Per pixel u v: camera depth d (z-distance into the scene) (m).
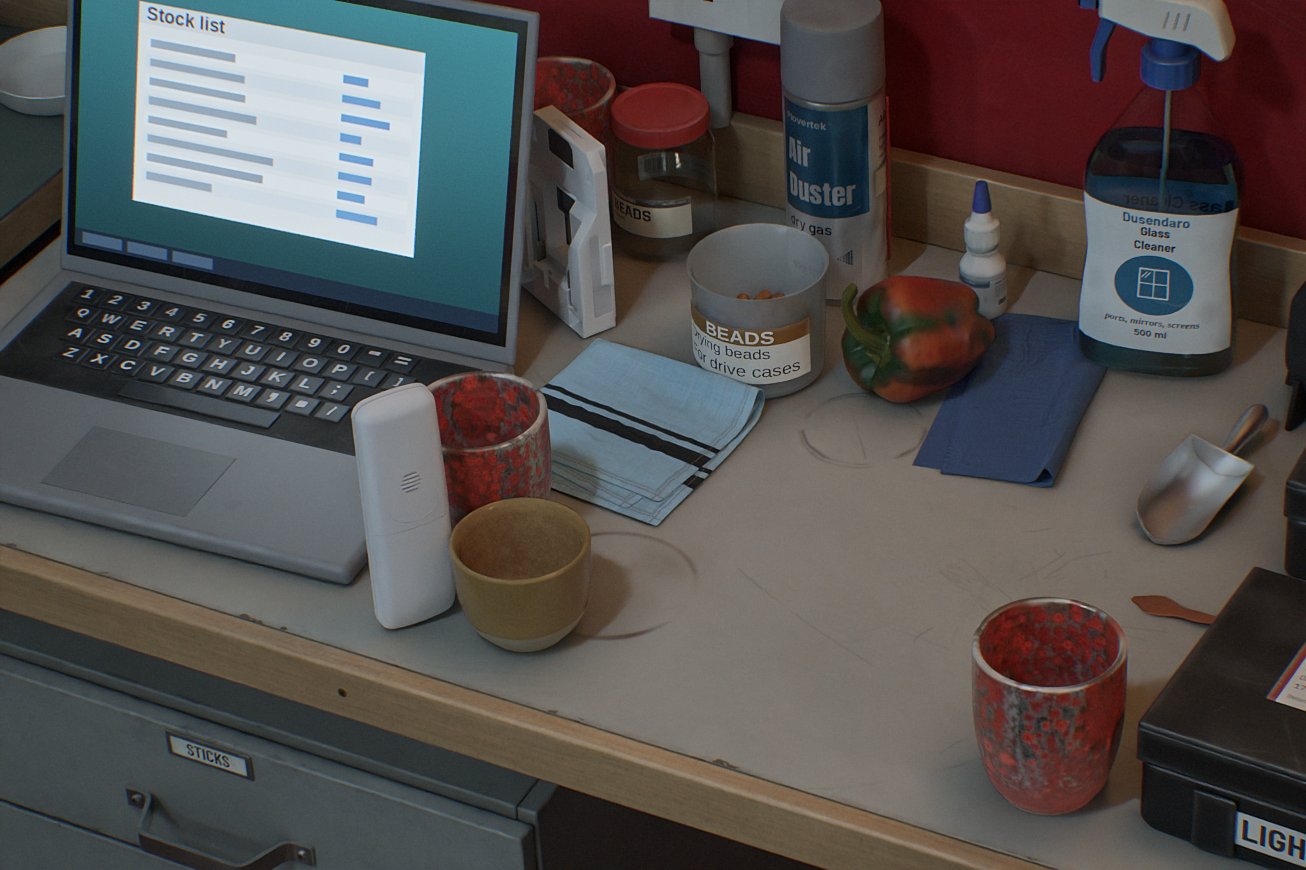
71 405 2.273
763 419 2.252
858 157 2.289
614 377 2.287
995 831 1.937
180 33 2.315
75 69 2.354
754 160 2.434
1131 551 2.127
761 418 2.253
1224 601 2.085
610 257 2.308
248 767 2.213
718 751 2.001
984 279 2.309
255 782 2.220
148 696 2.250
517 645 2.062
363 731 2.204
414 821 2.167
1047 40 2.290
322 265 2.319
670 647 2.076
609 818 2.232
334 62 2.275
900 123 2.380
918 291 2.228
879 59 2.264
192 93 2.323
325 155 2.296
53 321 2.351
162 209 2.356
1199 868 1.907
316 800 2.201
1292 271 2.277
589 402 2.269
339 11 2.264
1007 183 2.347
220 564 2.160
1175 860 1.912
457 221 2.271
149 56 2.328
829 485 2.194
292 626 2.109
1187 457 2.177
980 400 2.254
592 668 2.064
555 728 2.023
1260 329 2.305
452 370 2.283
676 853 2.341
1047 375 2.273
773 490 2.192
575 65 2.434
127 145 2.353
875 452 2.219
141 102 2.340
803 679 2.047
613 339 2.332
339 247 2.310
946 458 2.207
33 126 2.585
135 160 2.354
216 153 2.328
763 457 2.220
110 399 2.276
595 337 2.334
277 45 2.289
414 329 2.305
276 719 2.217
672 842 2.330
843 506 2.176
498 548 2.101
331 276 2.319
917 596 2.103
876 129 2.288
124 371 2.298
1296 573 2.088
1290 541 2.080
